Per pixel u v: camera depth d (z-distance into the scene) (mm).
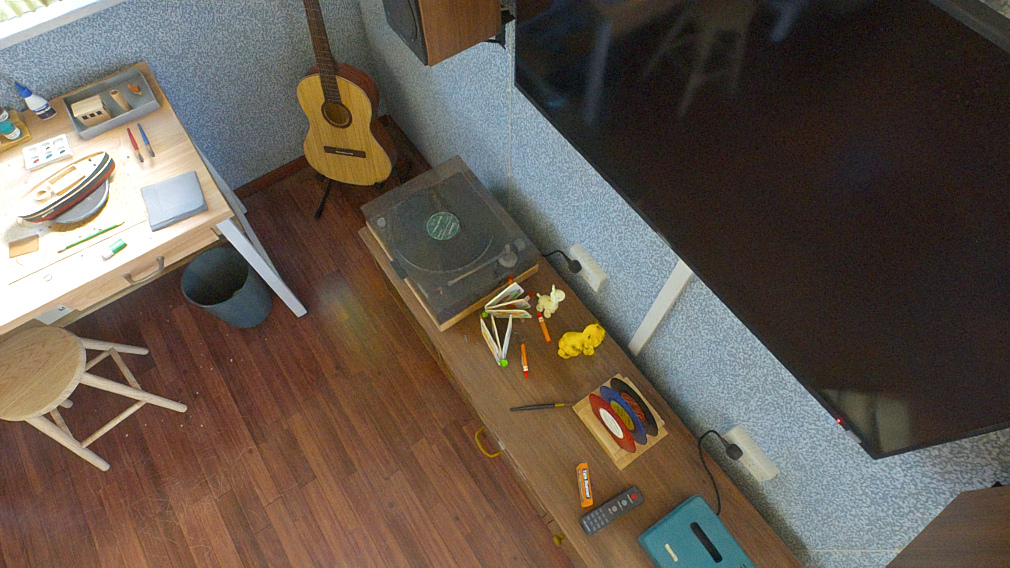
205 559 1780
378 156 2120
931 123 503
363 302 2178
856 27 514
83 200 1453
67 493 1869
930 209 547
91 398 2012
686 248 944
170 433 1956
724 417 1328
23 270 1390
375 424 1968
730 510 1328
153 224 1440
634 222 1193
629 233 1236
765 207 735
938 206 539
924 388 673
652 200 953
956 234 539
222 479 1887
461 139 1861
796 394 1031
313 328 2130
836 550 1202
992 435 715
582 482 1286
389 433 1954
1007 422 602
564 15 883
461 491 1868
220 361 2072
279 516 1835
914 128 519
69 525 1825
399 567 1768
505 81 1353
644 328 1405
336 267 2247
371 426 1965
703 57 688
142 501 1857
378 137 2083
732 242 832
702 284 1098
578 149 1076
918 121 512
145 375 2049
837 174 615
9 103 1607
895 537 1006
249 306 2002
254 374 2050
